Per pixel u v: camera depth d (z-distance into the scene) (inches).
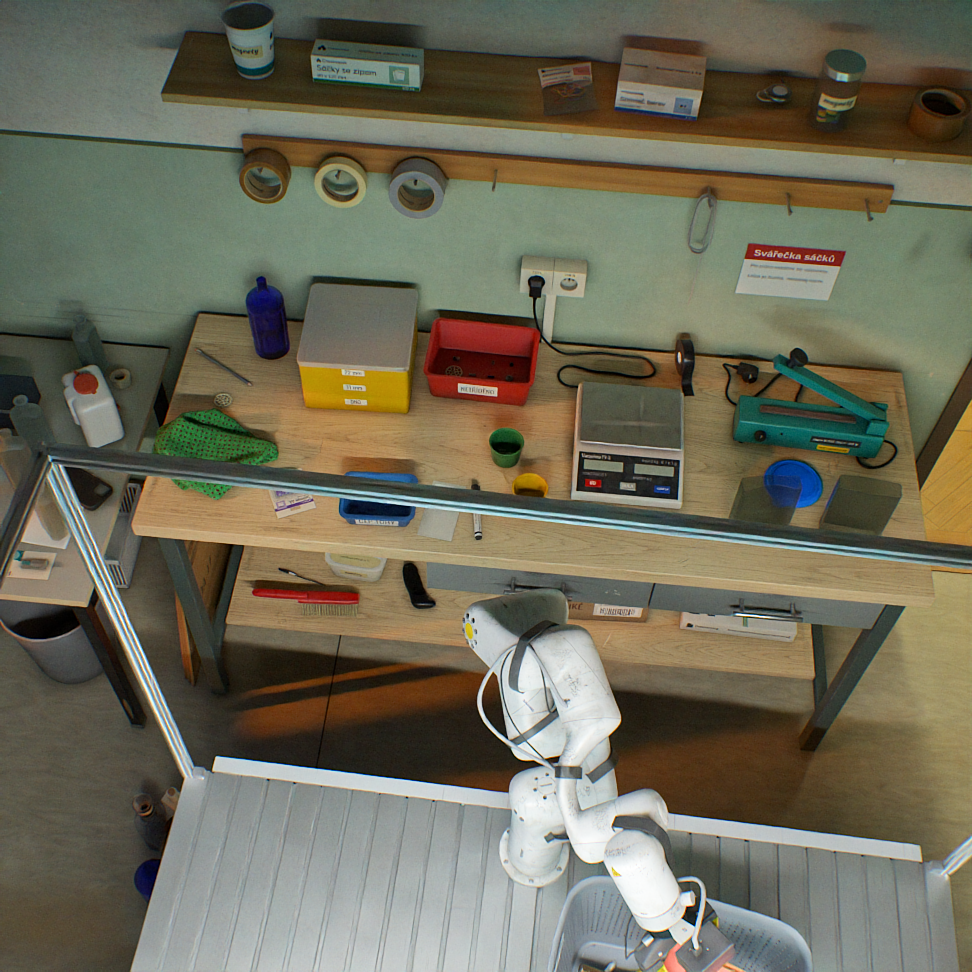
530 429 106.11
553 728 73.20
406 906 81.12
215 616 124.92
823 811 121.23
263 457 101.95
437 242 104.38
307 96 85.08
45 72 93.78
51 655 120.89
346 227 103.98
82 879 115.65
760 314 107.73
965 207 95.87
